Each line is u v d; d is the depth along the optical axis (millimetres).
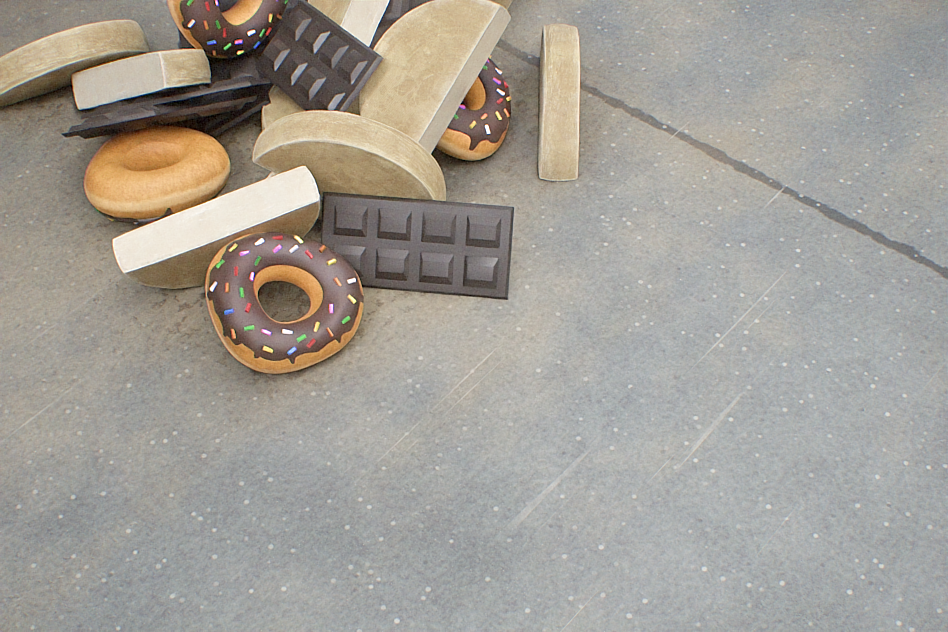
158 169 990
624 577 819
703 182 1033
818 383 907
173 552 840
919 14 1155
